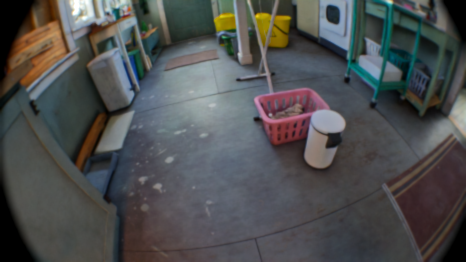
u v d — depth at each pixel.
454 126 0.955
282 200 0.856
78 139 1.149
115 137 1.338
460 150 0.740
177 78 1.987
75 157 1.054
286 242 0.698
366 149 1.003
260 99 1.119
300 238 0.701
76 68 1.155
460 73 0.732
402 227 0.584
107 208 0.660
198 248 0.713
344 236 0.660
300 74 1.772
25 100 0.274
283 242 0.700
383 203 0.722
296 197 0.857
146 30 2.577
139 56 2.073
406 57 1.461
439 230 0.446
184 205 0.882
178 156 1.134
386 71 1.124
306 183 0.907
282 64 1.979
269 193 0.894
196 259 0.670
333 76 1.713
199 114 1.432
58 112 0.915
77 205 0.471
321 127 0.800
